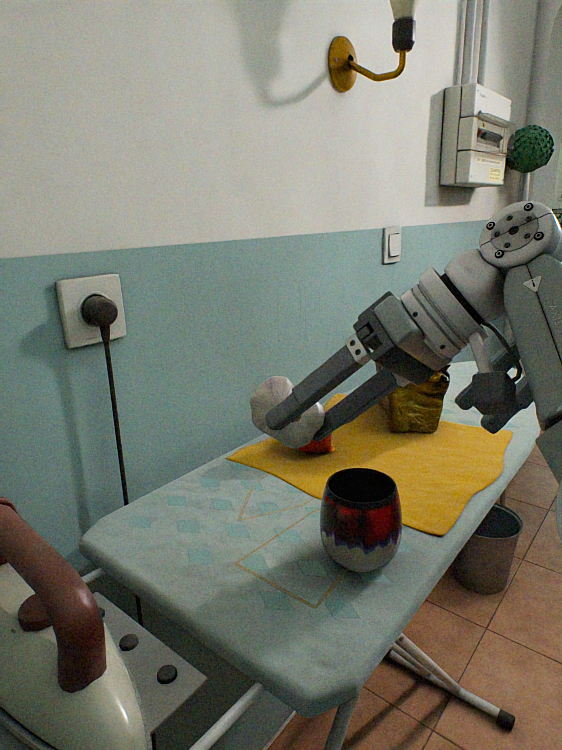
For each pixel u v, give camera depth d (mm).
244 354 860
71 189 581
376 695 1347
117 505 707
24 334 566
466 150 1284
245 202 802
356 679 407
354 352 385
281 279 903
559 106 1976
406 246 1263
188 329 753
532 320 322
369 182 1079
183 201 707
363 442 814
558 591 1690
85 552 581
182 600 490
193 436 799
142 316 685
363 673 414
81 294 603
